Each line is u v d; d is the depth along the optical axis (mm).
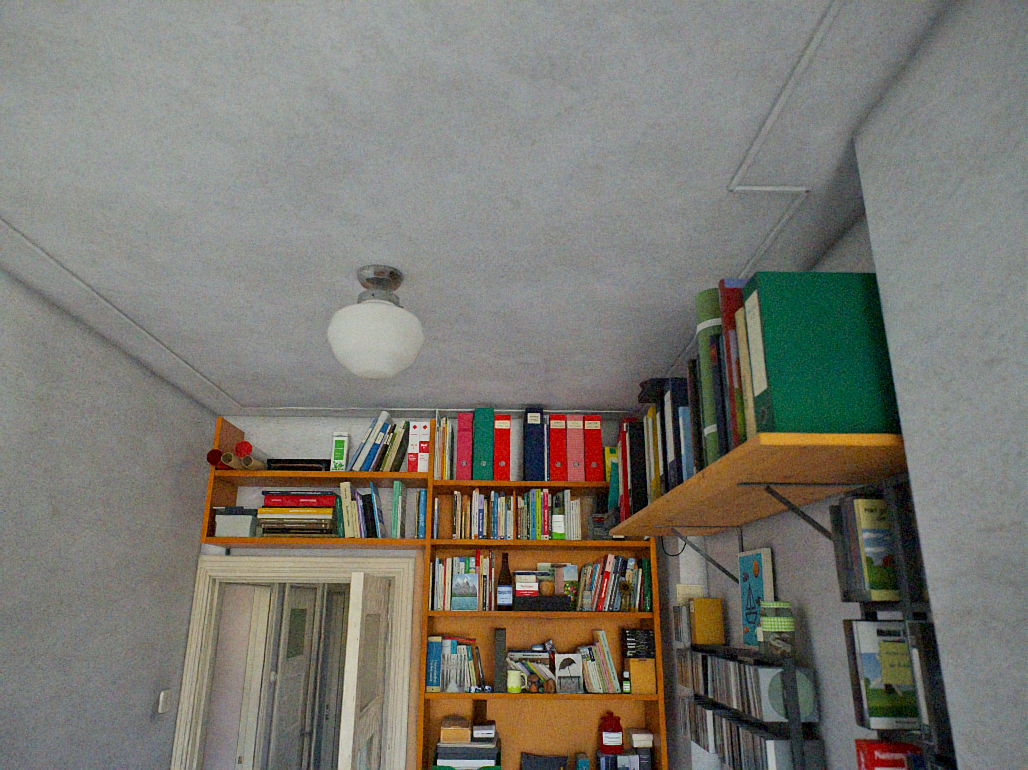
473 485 2949
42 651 2049
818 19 1051
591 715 2941
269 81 1185
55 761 2116
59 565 2124
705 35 1082
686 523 2267
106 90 1209
